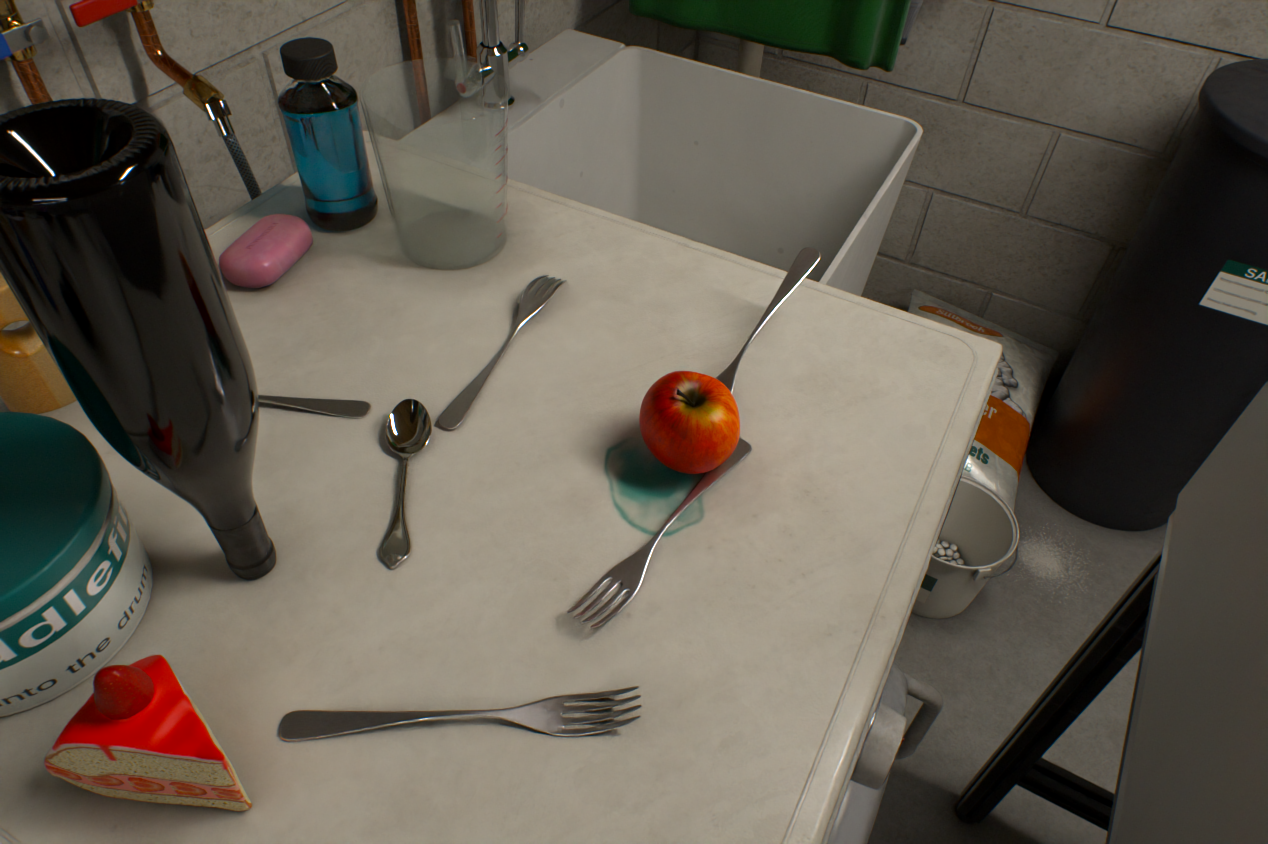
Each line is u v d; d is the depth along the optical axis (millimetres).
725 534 598
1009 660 1623
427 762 483
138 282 365
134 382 395
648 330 743
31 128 364
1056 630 1672
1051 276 1974
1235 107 1327
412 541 584
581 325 744
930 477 640
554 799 472
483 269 792
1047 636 1662
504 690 514
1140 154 1730
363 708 503
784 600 564
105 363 384
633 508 610
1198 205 1402
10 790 464
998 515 1640
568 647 534
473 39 1251
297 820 459
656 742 496
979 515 1684
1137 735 713
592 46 1372
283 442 640
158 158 353
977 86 1792
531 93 1256
